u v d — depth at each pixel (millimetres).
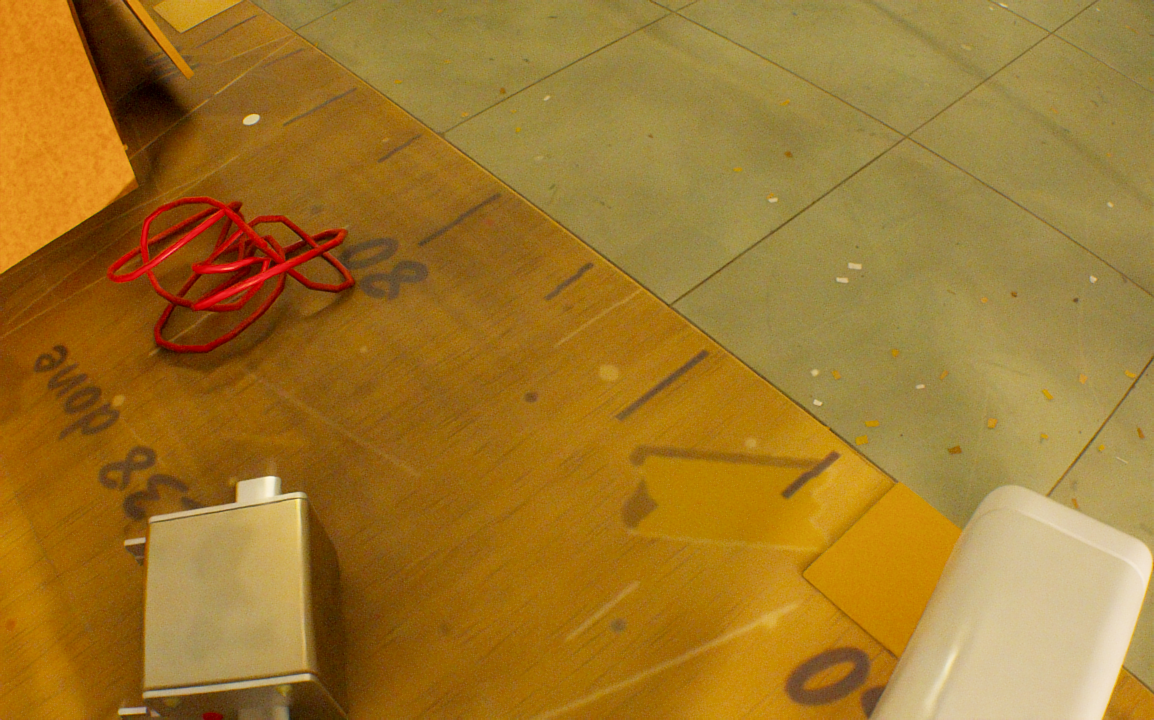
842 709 222
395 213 346
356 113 388
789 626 238
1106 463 1165
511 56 1830
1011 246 1425
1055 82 1701
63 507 274
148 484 278
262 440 286
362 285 324
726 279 1417
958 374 1278
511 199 346
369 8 2005
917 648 176
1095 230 1438
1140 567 176
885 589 241
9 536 268
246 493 253
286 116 392
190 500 273
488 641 241
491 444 280
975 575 180
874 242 1447
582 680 233
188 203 330
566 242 330
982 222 1462
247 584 221
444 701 231
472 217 341
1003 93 1679
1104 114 1635
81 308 329
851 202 1506
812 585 244
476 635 242
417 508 268
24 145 320
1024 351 1294
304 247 339
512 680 234
